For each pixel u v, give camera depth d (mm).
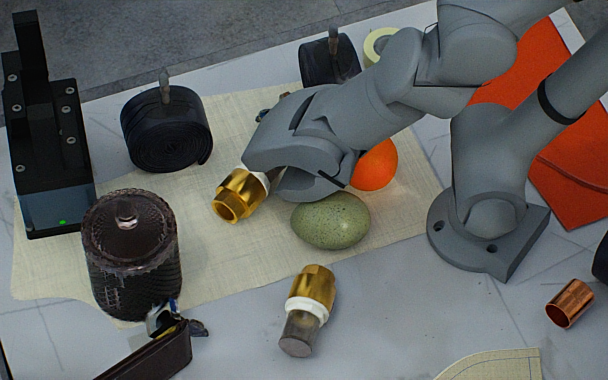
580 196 1797
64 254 1763
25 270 1752
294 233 1776
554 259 1758
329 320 1718
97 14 2928
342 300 1731
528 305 1727
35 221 1749
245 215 1775
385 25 1937
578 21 2915
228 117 1862
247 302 1730
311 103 1690
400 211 1791
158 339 1618
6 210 1795
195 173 1820
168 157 1798
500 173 1646
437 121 1859
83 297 1733
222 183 1767
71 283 1743
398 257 1760
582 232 1777
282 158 1686
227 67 1903
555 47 1908
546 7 1480
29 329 1714
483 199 1648
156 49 2883
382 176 1773
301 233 1738
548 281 1743
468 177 1658
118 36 2900
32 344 1704
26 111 1724
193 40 2894
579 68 1562
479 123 1683
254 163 1721
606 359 1692
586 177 1805
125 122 1782
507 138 1639
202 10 2932
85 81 2845
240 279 1745
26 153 1711
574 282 1708
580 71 1562
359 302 1730
